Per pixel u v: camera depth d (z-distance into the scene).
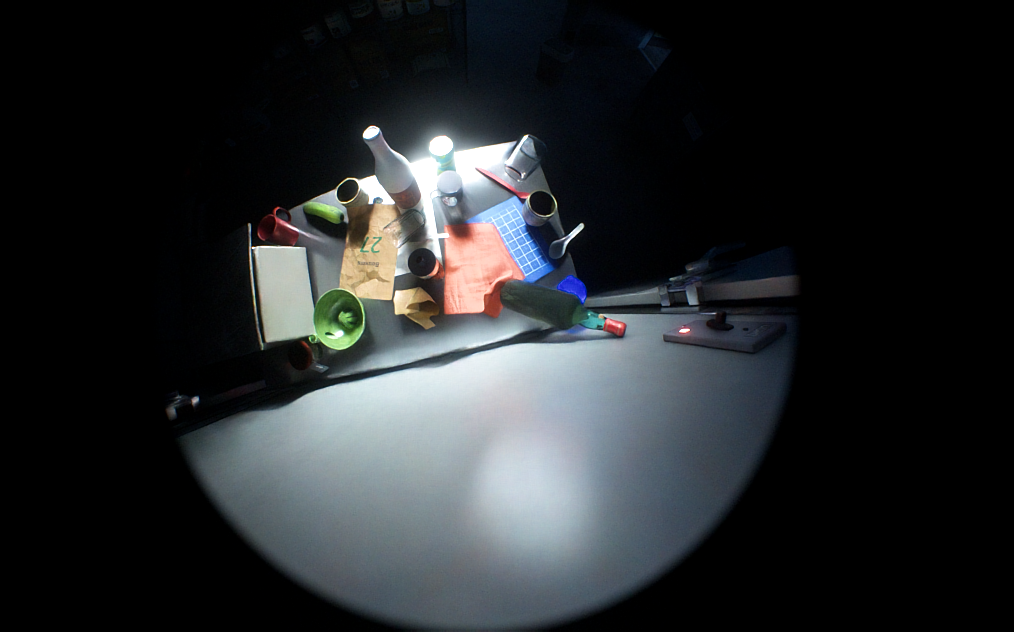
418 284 0.584
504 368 0.381
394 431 0.225
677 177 1.505
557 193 1.498
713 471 0.070
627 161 1.509
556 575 0.057
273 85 1.102
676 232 1.486
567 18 1.328
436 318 0.580
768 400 0.088
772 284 0.201
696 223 1.489
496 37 1.570
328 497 0.123
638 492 0.081
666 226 1.488
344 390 0.480
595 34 1.414
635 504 0.075
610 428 0.139
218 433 0.269
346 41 0.935
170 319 1.138
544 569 0.060
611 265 1.477
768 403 0.086
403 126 1.527
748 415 0.088
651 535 0.058
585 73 1.548
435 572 0.067
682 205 1.495
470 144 1.516
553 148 1.513
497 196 0.592
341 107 1.543
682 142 1.136
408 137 1.522
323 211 0.549
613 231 1.487
